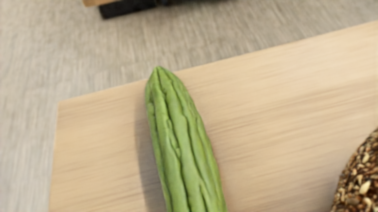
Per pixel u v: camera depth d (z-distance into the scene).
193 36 1.497
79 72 1.453
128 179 0.230
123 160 0.240
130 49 1.502
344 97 0.247
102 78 1.407
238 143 0.235
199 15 1.590
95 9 1.753
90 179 0.234
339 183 0.160
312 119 0.239
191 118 0.212
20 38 1.682
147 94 0.242
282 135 0.234
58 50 1.574
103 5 1.617
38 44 1.627
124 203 0.219
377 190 0.134
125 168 0.236
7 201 1.096
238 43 1.424
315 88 0.256
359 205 0.137
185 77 0.284
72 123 0.270
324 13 1.467
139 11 1.683
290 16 1.488
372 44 0.277
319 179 0.210
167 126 0.208
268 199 0.207
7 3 1.926
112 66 1.447
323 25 1.418
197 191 0.177
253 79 0.272
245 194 0.211
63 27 1.690
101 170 0.237
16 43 1.659
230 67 0.284
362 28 0.291
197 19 1.572
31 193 1.102
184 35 1.510
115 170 0.236
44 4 1.859
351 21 1.409
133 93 0.281
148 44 1.507
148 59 1.442
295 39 1.389
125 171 0.234
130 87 0.286
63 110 0.280
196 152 0.194
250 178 0.217
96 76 1.421
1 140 1.268
